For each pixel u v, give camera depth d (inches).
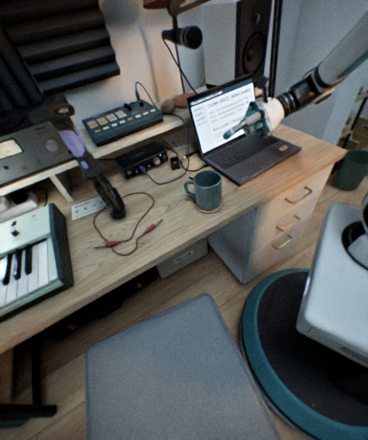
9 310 18.65
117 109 32.13
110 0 28.50
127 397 22.63
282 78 51.24
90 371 25.15
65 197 29.11
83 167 20.73
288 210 33.16
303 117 52.81
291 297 35.08
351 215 19.53
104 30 29.29
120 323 45.83
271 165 28.72
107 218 26.73
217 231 44.16
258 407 21.17
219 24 29.60
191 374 23.72
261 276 48.72
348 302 14.65
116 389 23.27
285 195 29.53
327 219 19.96
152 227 24.06
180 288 49.38
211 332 26.17
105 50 30.50
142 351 25.49
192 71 39.49
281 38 44.75
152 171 32.53
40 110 15.82
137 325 28.24
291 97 21.22
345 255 16.99
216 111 30.73
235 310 44.48
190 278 50.75
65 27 26.92
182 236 23.17
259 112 21.11
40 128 22.70
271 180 27.44
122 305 48.49
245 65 31.06
